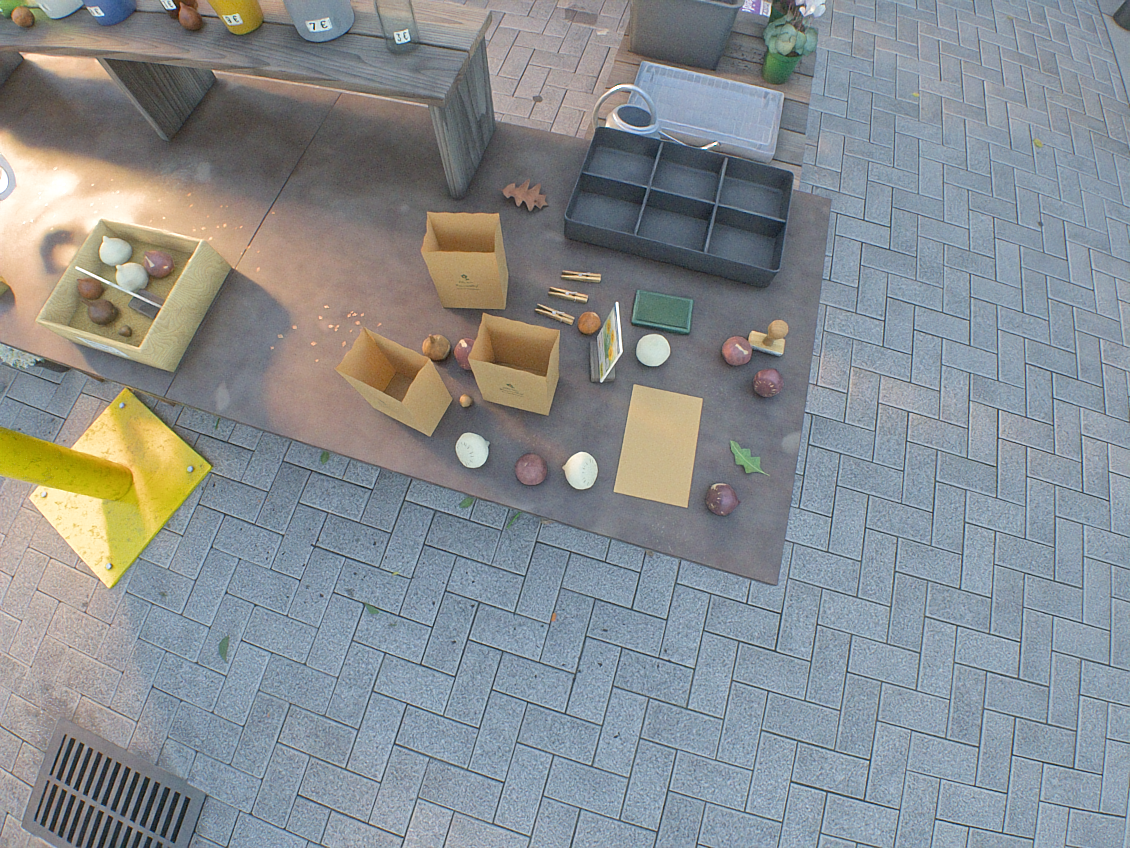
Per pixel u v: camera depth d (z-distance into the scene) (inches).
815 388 65.65
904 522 60.08
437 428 32.76
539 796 51.52
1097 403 64.80
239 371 34.13
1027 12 91.98
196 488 61.90
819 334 68.06
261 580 58.49
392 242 37.29
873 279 70.81
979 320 68.77
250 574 58.70
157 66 37.50
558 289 35.46
